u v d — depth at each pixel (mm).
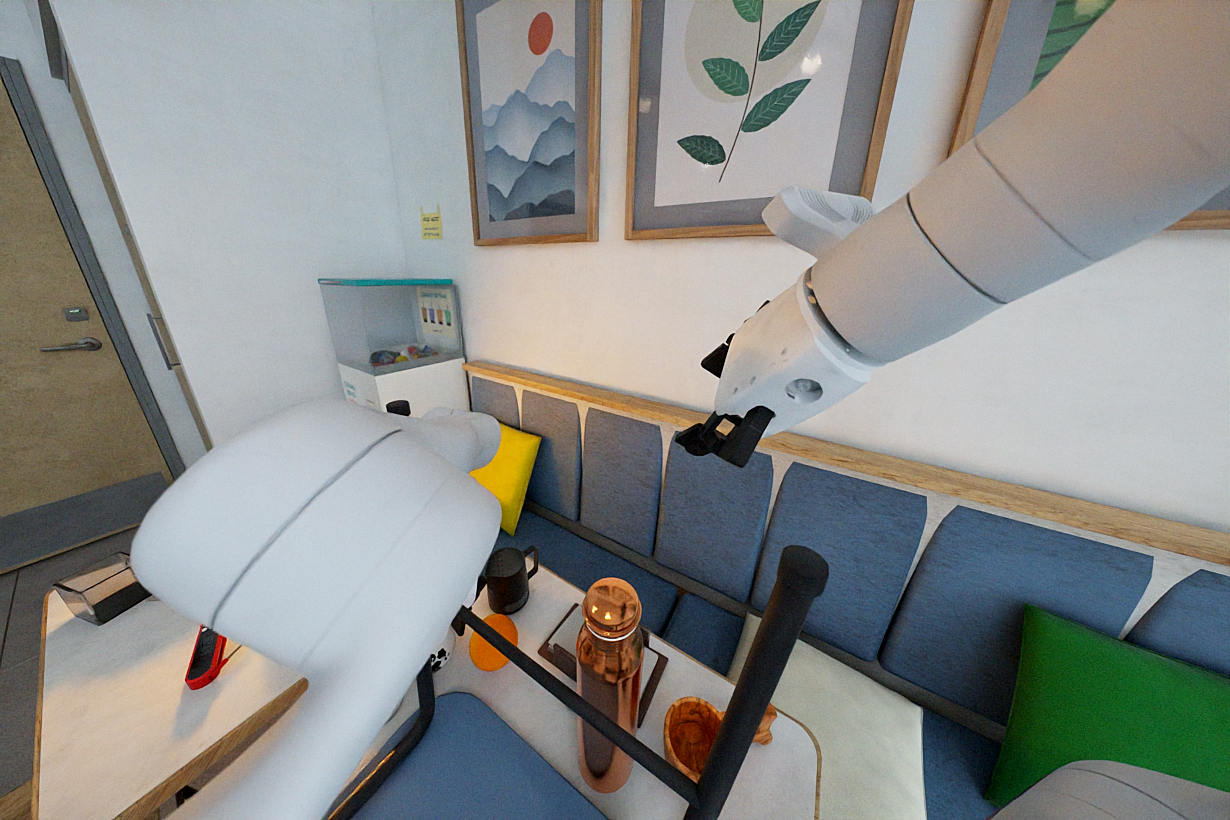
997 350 591
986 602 631
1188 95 83
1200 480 497
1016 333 572
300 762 88
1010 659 624
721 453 242
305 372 1306
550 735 442
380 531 114
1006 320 575
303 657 105
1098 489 562
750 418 232
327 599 104
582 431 1126
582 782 399
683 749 424
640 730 449
